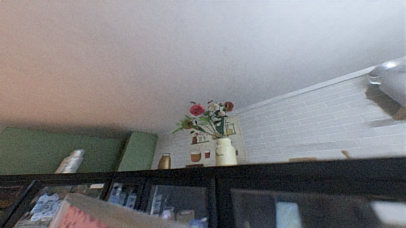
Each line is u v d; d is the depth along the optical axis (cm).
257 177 49.3
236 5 62.1
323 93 116.6
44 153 213.4
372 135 85.9
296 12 65.7
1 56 84.4
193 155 176.2
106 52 83.9
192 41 78.6
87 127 214.5
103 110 159.5
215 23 69.4
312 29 73.9
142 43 78.8
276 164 47.6
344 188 34.9
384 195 30.7
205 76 107.9
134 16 65.2
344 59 95.2
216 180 61.3
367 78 102.6
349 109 99.9
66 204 84.6
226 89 126.0
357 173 34.9
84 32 71.8
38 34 72.0
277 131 124.7
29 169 195.9
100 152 263.4
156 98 137.4
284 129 121.7
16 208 108.2
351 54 91.2
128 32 72.5
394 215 28.9
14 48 79.4
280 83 119.7
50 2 58.9
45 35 72.7
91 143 260.9
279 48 84.9
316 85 121.4
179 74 104.8
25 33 71.3
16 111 155.3
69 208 82.3
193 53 86.6
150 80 110.5
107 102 142.1
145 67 96.8
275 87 125.3
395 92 76.8
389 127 83.2
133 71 100.2
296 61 95.7
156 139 258.3
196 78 109.8
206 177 63.0
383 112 88.1
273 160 114.4
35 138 214.9
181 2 60.4
